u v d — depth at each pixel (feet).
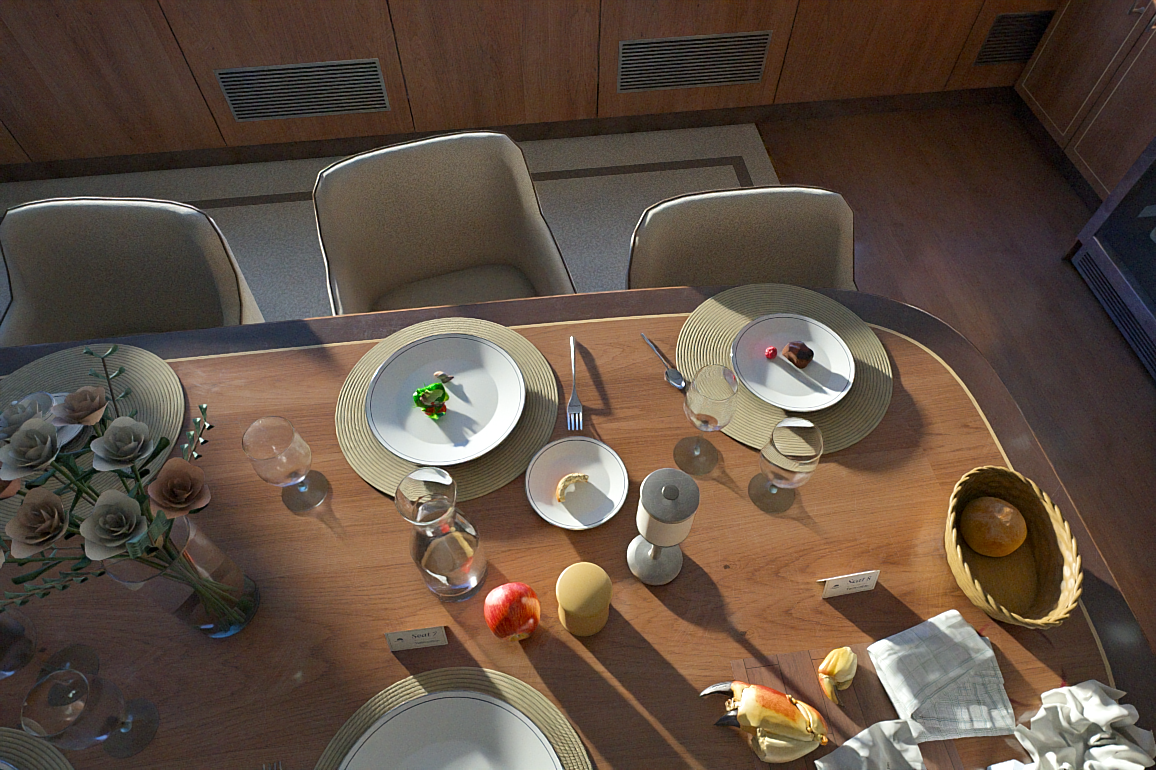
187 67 7.810
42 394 3.847
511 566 3.517
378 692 3.193
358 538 3.599
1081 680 3.216
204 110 8.243
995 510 3.451
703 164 8.974
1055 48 8.480
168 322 5.393
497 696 3.174
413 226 5.376
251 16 7.454
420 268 5.690
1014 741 3.078
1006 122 9.436
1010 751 3.057
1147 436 6.769
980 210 8.500
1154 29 7.195
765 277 5.194
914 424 3.966
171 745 3.076
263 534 3.612
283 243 8.214
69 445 3.890
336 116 8.509
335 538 3.599
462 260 5.768
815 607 3.402
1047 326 7.514
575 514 3.646
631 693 3.189
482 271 5.817
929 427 3.955
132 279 5.058
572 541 3.588
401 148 4.973
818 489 3.746
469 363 4.163
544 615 3.383
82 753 3.059
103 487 3.749
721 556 3.543
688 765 3.029
